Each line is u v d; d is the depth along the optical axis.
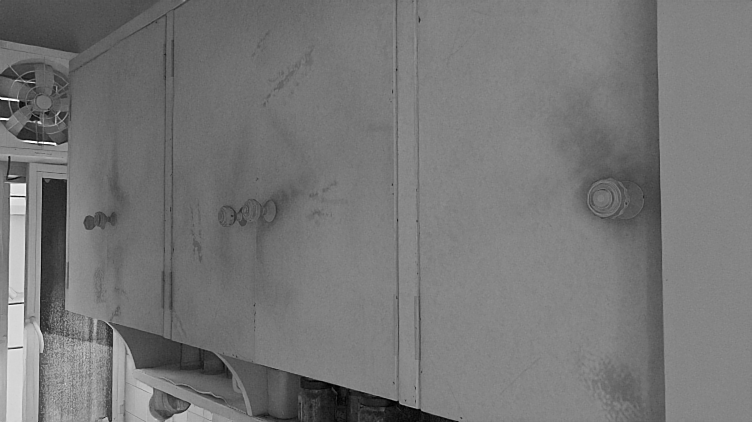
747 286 0.357
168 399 1.969
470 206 0.601
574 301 0.517
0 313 2.125
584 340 0.510
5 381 2.181
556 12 0.536
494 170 0.581
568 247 0.523
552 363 0.531
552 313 0.532
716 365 0.368
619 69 0.493
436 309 0.630
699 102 0.379
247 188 0.904
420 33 0.655
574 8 0.524
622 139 0.490
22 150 2.071
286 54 0.832
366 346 0.705
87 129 1.427
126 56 1.252
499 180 0.576
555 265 0.531
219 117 0.971
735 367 0.361
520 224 0.558
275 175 0.844
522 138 0.559
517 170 0.562
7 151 2.042
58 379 2.194
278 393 1.161
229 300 0.935
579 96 0.518
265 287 0.855
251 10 0.907
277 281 0.835
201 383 1.446
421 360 0.643
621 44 0.493
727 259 0.365
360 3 0.726
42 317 2.147
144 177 1.176
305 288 0.790
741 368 0.358
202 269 1.001
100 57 1.374
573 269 0.519
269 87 0.859
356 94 0.728
